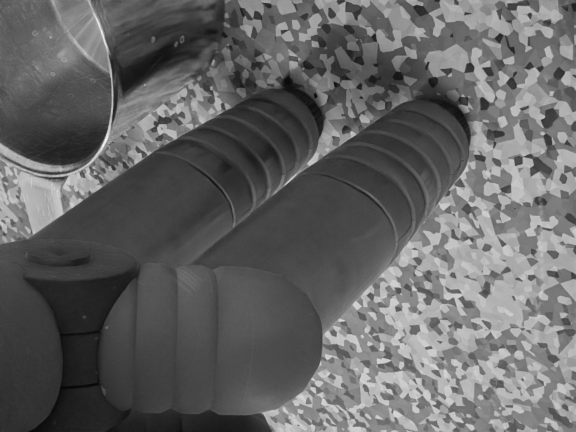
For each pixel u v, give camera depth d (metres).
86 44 0.322
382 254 0.218
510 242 0.268
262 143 0.258
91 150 0.280
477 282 0.281
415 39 0.254
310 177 0.220
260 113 0.266
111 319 0.085
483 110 0.253
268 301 0.088
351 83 0.272
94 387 0.086
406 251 0.291
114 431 0.097
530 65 0.239
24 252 0.090
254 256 0.196
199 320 0.086
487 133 0.256
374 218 0.215
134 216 0.226
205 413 0.100
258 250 0.198
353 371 0.329
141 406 0.088
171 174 0.238
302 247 0.201
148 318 0.085
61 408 0.085
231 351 0.086
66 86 0.313
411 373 0.314
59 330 0.083
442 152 0.242
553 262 0.263
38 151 0.291
